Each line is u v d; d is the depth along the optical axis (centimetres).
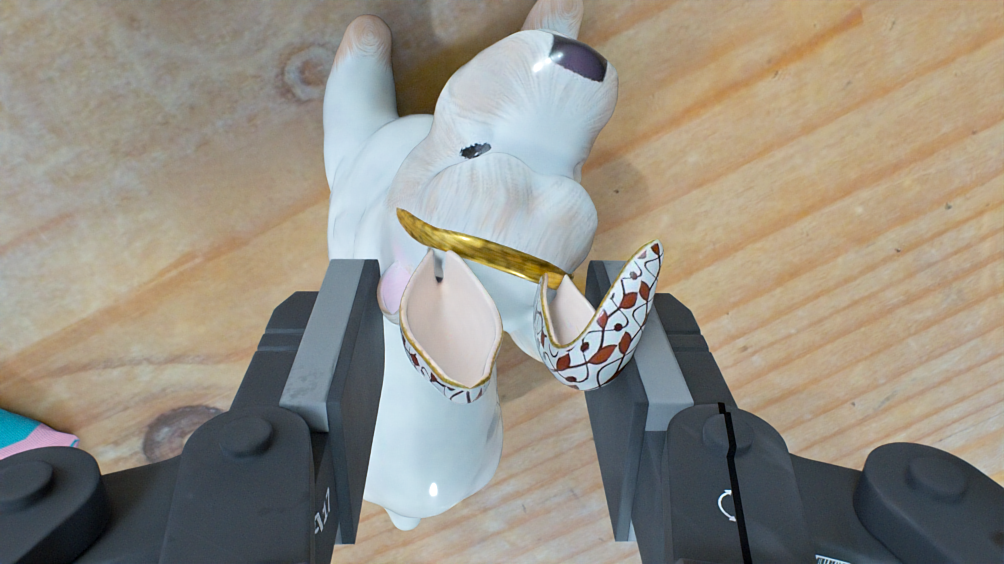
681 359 9.6
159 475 7.6
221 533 6.3
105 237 17.4
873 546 7.1
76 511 6.5
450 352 9.1
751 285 20.9
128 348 18.7
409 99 17.2
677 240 19.9
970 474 7.2
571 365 8.7
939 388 23.7
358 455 9.4
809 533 6.5
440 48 16.8
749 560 6.2
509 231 10.3
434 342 9.3
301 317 10.3
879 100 19.1
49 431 18.7
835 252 20.9
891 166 20.0
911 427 24.2
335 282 10.3
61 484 6.8
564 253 10.7
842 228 20.6
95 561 6.7
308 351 8.9
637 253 8.3
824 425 23.6
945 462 7.1
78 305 18.0
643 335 9.4
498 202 10.1
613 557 24.6
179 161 17.0
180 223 17.6
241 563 6.1
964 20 18.6
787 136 19.1
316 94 16.8
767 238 20.3
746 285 20.9
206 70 16.2
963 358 23.3
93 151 16.6
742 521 6.6
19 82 15.8
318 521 7.7
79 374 18.8
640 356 9.0
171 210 17.4
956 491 6.8
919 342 22.8
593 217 10.6
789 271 20.9
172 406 19.6
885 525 6.9
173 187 17.2
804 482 7.8
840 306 21.7
